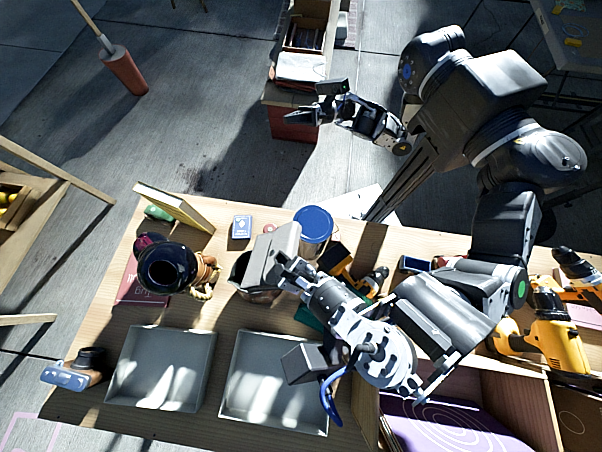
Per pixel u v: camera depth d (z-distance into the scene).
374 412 0.430
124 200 1.608
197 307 0.669
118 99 1.969
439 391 0.594
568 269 0.558
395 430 0.430
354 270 0.720
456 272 0.284
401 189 0.630
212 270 0.621
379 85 2.108
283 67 1.386
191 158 1.755
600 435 0.473
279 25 2.404
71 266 1.428
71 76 2.063
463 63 0.342
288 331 0.650
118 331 0.641
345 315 0.218
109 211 1.574
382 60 2.243
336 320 0.220
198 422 0.568
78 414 0.569
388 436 0.427
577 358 0.453
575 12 1.305
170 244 0.445
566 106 2.059
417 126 0.503
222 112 1.940
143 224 0.762
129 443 1.114
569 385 0.572
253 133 1.861
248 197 1.638
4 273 1.069
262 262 0.362
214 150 1.788
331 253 0.664
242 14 2.481
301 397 0.590
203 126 1.877
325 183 1.697
